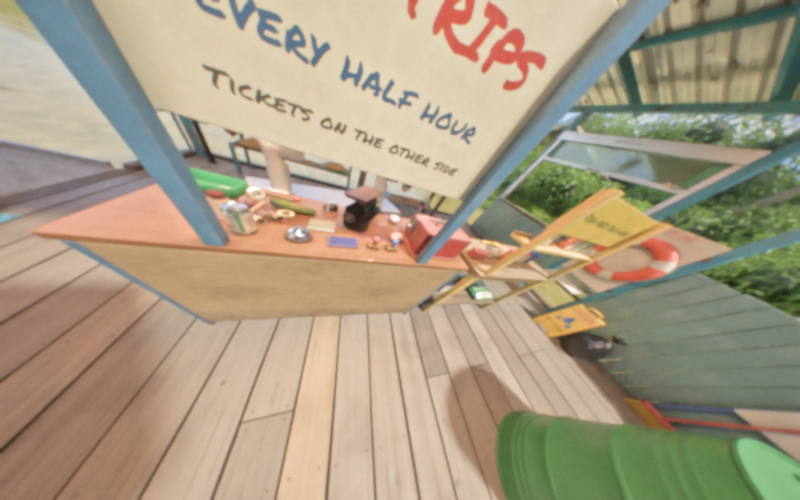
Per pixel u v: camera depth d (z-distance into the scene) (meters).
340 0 0.209
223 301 0.720
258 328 0.975
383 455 0.767
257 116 0.285
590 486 0.605
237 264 0.535
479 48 0.261
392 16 0.225
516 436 0.899
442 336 1.358
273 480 0.627
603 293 1.772
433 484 0.752
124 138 0.257
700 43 1.237
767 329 1.113
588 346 1.554
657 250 1.448
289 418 0.755
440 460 0.817
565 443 0.741
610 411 1.360
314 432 0.749
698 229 6.976
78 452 0.548
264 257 0.528
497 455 0.895
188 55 0.225
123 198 0.479
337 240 0.646
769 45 1.070
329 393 0.865
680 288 1.409
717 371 1.232
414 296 1.061
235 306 0.777
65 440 0.555
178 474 0.576
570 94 0.303
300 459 0.683
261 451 0.665
